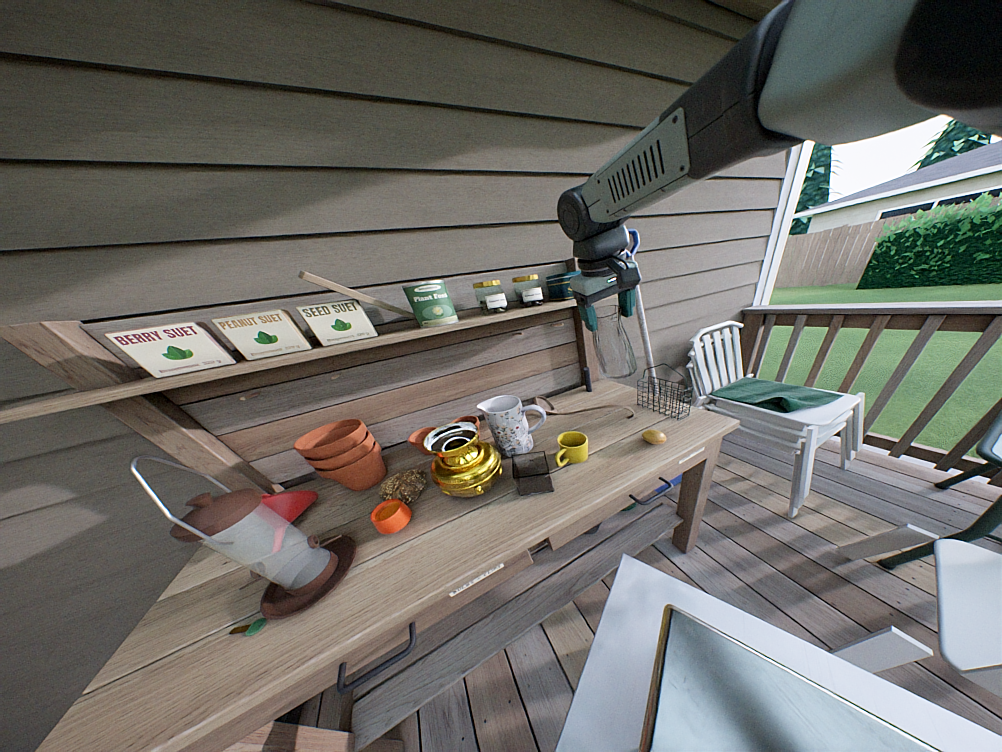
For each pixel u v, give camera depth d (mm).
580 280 381
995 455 605
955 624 513
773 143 137
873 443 1295
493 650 661
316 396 664
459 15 531
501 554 416
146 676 334
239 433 622
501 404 674
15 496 520
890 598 800
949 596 553
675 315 1233
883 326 1088
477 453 528
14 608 584
